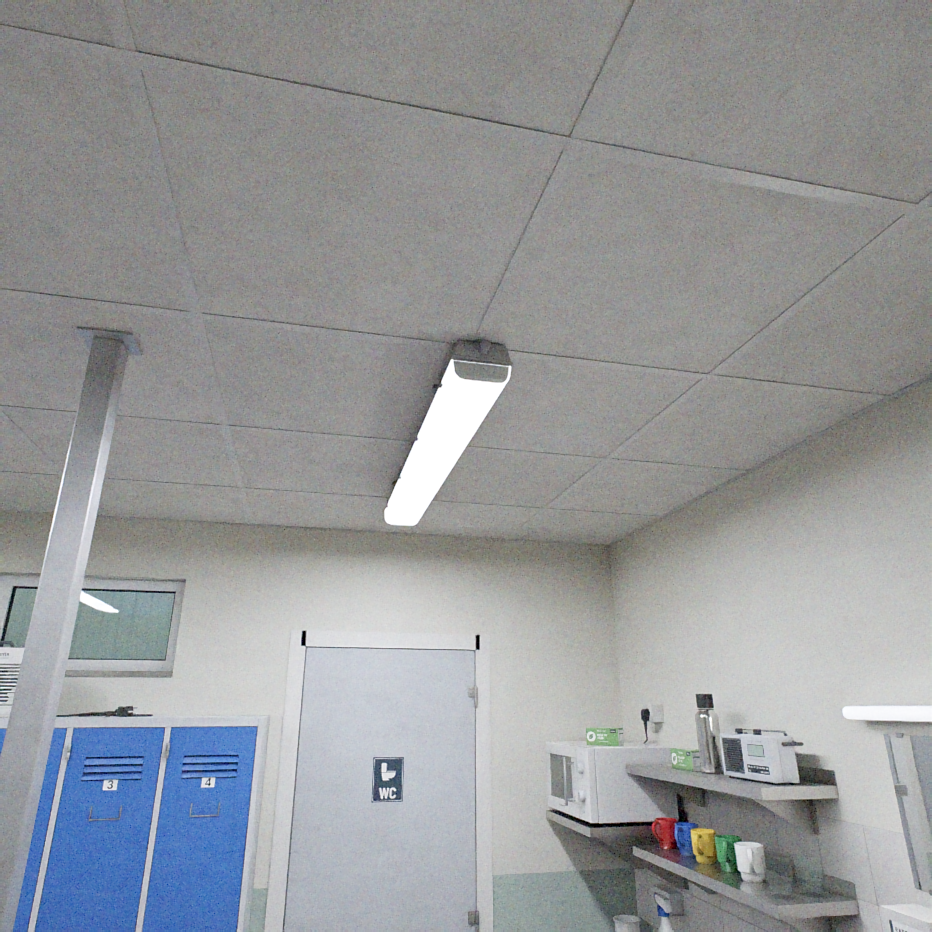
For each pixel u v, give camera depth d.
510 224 1.130
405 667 2.937
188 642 2.773
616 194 1.064
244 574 2.914
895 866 1.647
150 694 2.678
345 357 1.559
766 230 1.144
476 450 2.123
